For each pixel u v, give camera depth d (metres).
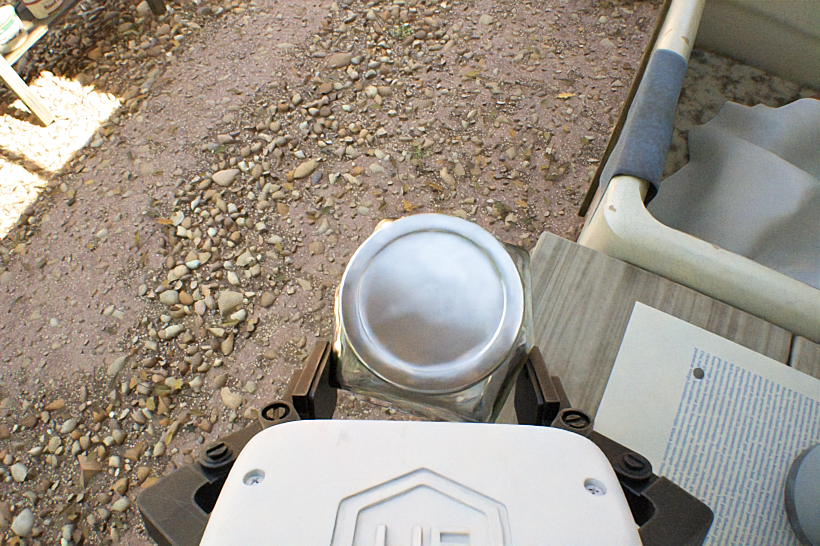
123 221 1.489
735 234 0.521
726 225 0.526
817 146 0.612
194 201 1.499
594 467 0.116
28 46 1.551
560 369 0.337
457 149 1.536
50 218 1.520
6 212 1.569
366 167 1.527
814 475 0.257
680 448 0.307
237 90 1.694
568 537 0.097
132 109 1.700
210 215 1.496
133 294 1.369
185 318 1.344
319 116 1.650
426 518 0.102
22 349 1.312
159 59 1.861
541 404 0.161
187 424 1.182
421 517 0.102
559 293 0.362
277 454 0.119
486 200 1.440
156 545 1.071
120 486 1.120
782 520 0.281
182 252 1.429
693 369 0.330
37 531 1.085
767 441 0.304
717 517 0.287
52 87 1.853
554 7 1.822
